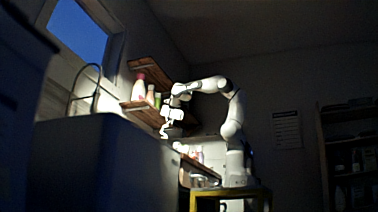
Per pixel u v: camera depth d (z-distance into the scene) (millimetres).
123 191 791
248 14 2665
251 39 3064
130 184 835
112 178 749
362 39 2870
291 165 2658
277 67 3183
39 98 597
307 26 2776
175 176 1191
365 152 2176
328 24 2703
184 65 3420
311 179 2522
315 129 2719
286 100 2972
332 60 2963
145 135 969
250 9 2593
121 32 2061
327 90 2842
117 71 1908
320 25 2736
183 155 1364
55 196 754
